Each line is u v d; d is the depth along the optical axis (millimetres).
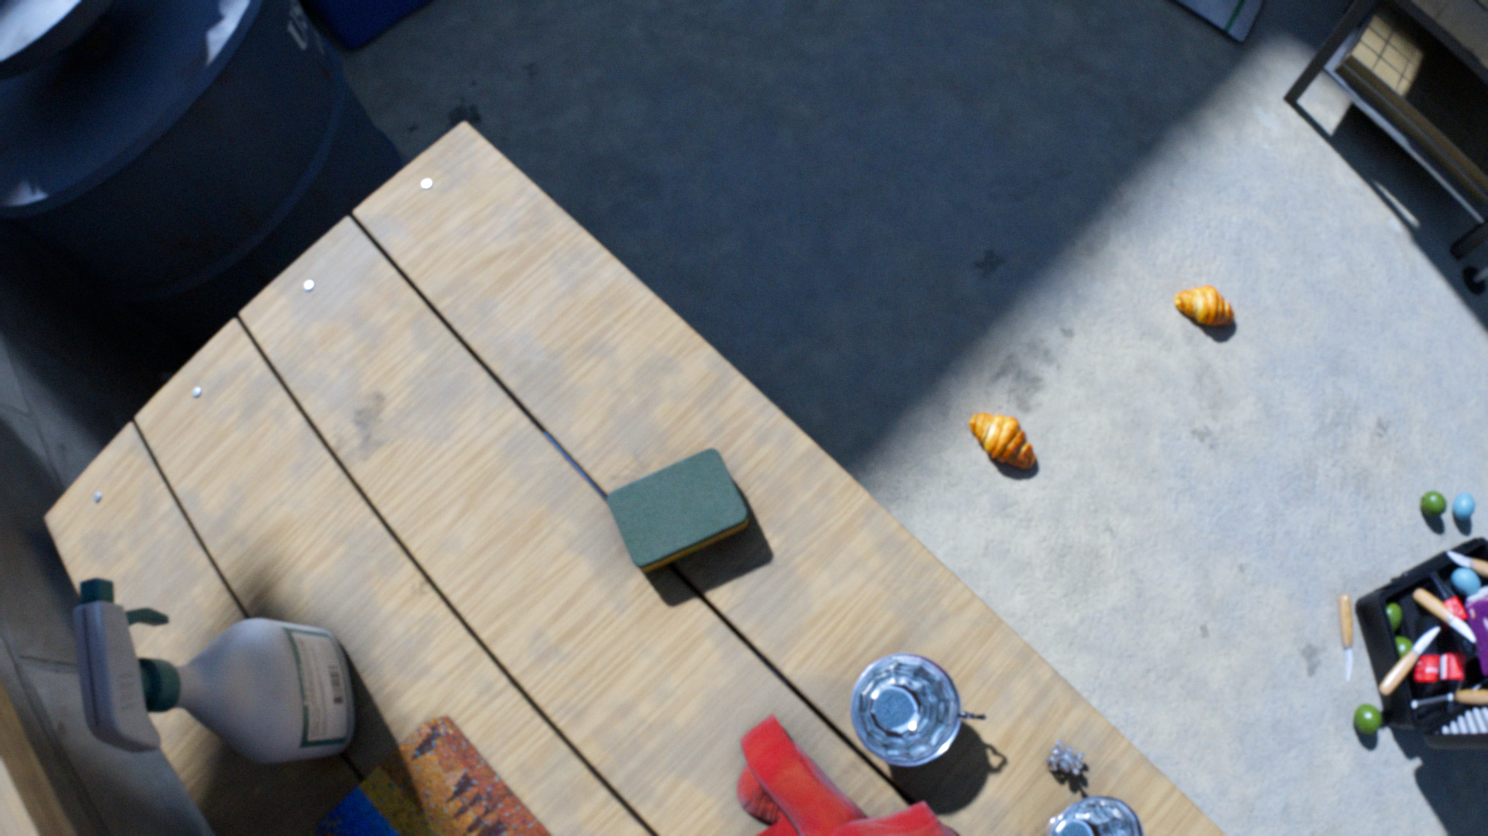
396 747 577
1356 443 1538
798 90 1874
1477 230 1577
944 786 557
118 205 855
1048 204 1751
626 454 650
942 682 541
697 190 1785
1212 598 1448
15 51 691
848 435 1587
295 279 718
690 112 1861
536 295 700
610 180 1803
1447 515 1470
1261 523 1492
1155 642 1428
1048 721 569
